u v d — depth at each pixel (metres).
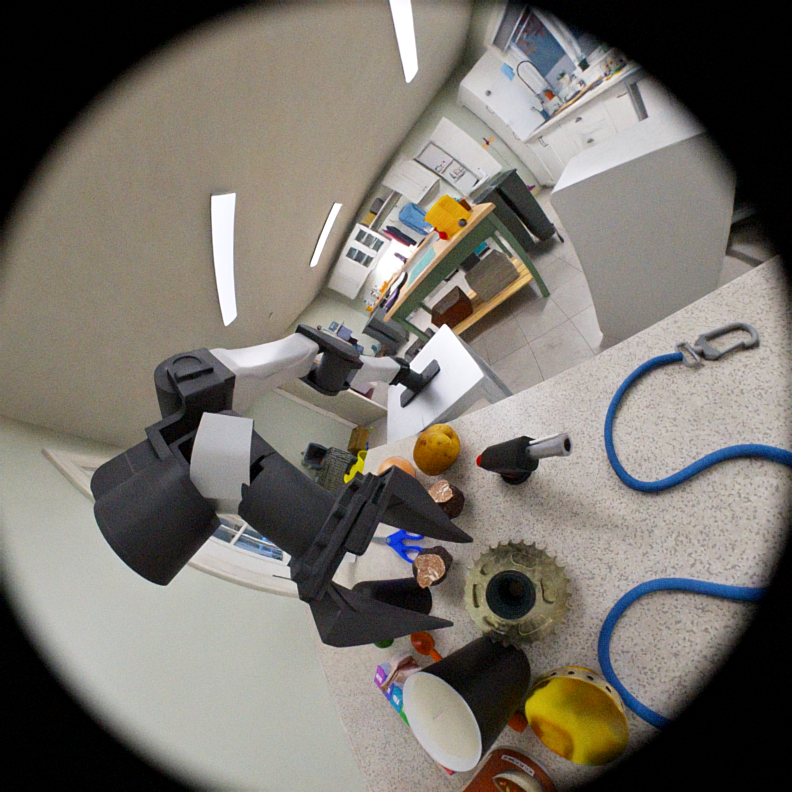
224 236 0.556
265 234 0.957
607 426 0.087
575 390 0.136
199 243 0.448
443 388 0.484
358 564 0.350
